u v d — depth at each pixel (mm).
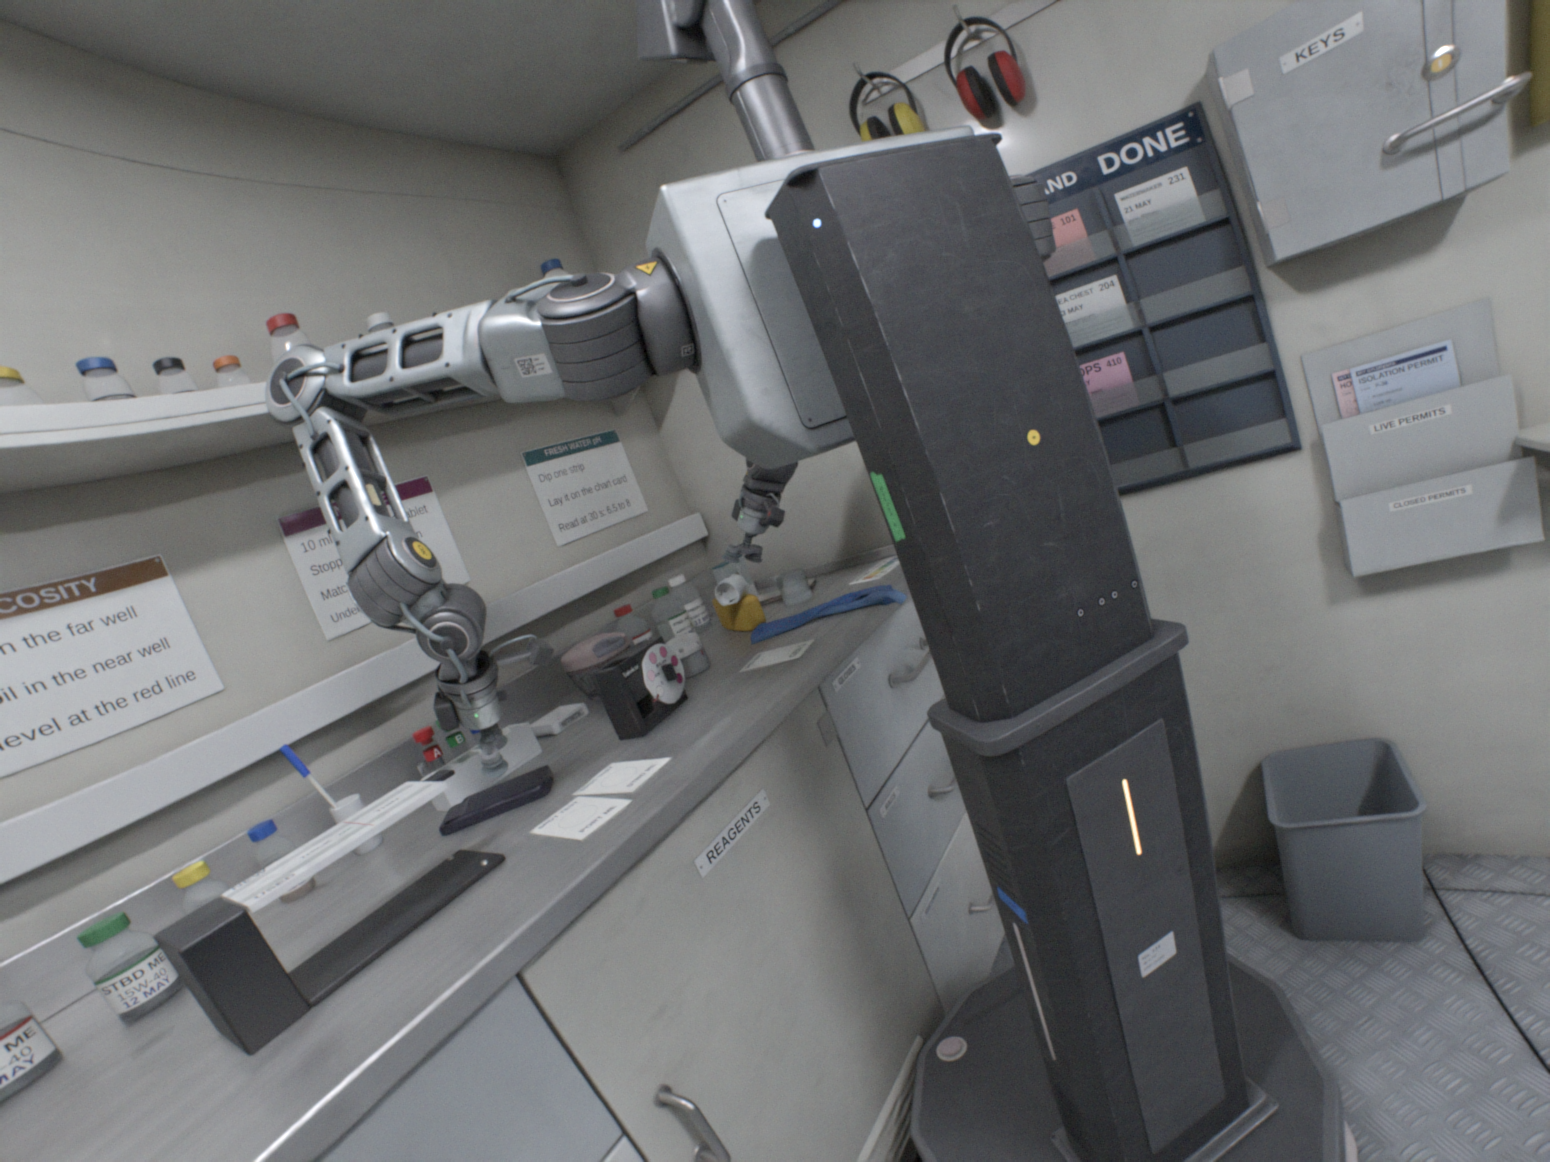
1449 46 776
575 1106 550
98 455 704
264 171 1012
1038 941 598
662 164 1481
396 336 670
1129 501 1279
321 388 686
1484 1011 914
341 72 1027
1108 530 572
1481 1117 815
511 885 620
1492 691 1053
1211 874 629
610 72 1328
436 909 606
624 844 645
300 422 693
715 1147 612
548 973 569
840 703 1054
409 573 659
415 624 679
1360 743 1175
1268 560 1184
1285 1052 752
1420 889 1008
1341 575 1124
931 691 1324
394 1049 426
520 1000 540
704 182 572
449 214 1318
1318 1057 732
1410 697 1121
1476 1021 906
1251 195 947
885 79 1201
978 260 521
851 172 488
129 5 822
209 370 906
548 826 729
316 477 684
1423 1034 912
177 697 802
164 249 878
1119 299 1154
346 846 556
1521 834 1101
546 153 1565
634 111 1463
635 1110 598
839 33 1208
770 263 593
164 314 866
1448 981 965
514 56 1160
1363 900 1051
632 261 1605
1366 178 848
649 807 698
